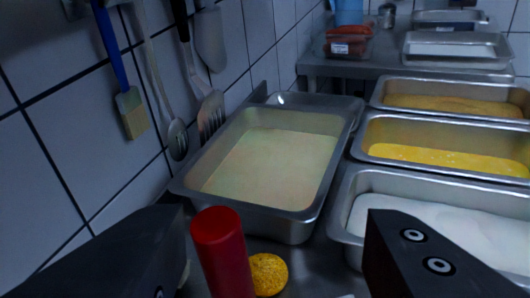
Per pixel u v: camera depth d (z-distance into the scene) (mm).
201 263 381
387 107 739
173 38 654
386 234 107
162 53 633
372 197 594
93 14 488
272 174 684
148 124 589
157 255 100
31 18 411
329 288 523
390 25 1483
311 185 646
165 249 107
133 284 85
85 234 532
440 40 1290
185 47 652
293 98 1002
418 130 703
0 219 413
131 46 565
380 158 602
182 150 677
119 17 532
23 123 422
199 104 768
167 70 653
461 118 700
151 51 578
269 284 510
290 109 778
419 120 693
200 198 571
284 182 661
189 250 611
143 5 540
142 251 98
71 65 469
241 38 899
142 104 567
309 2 1363
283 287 525
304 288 527
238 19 869
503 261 466
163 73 644
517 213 514
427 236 106
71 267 92
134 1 521
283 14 1137
